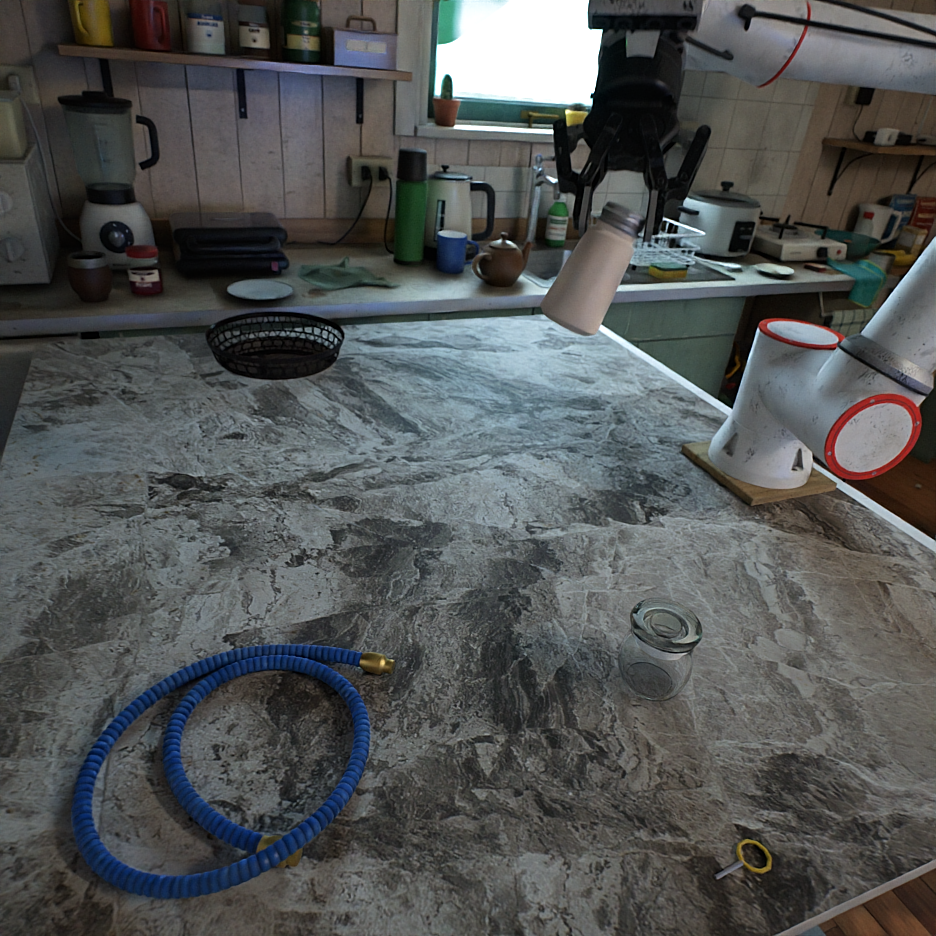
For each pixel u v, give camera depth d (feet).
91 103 4.833
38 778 1.831
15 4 5.074
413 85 6.324
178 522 2.823
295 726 2.032
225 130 5.976
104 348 4.257
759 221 8.662
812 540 3.074
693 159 1.929
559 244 7.288
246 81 5.856
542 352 4.787
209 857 1.691
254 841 1.680
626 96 1.992
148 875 1.594
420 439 3.584
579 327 1.982
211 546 2.709
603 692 2.234
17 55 5.218
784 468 3.310
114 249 5.311
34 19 5.154
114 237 5.199
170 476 3.106
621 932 1.619
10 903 1.569
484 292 5.762
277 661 2.182
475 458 3.461
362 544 2.795
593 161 1.975
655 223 1.914
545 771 1.969
